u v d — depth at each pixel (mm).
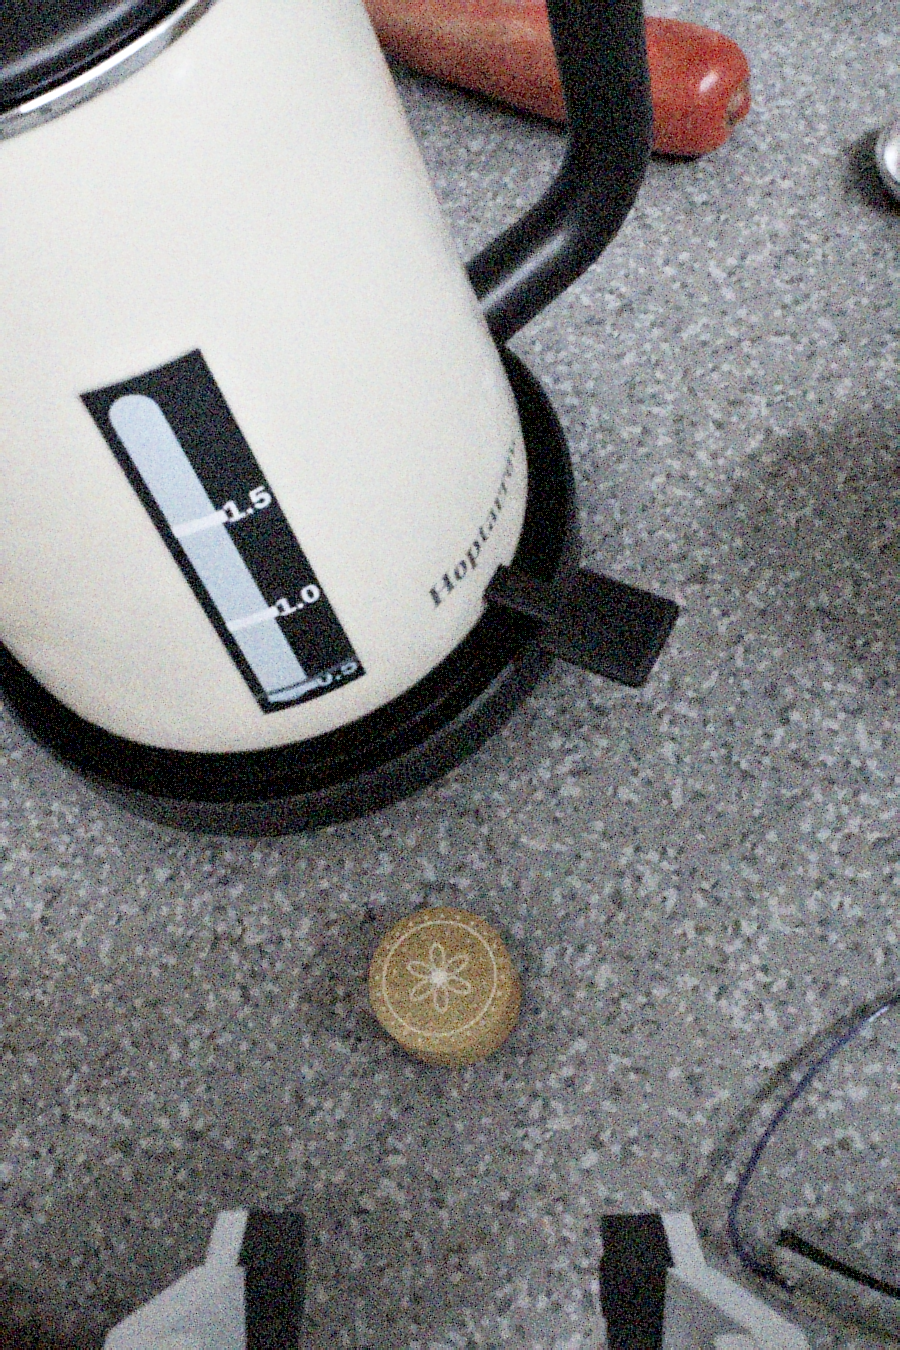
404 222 269
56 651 319
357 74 244
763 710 366
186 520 269
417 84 493
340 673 326
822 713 363
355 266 255
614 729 370
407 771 356
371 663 330
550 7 309
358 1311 316
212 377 245
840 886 342
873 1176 312
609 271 441
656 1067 329
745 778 358
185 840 375
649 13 491
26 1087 351
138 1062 349
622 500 402
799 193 443
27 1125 347
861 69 463
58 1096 349
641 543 394
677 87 424
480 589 346
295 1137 335
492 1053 337
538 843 359
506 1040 338
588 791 363
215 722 333
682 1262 215
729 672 372
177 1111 342
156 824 378
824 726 361
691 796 358
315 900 361
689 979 337
